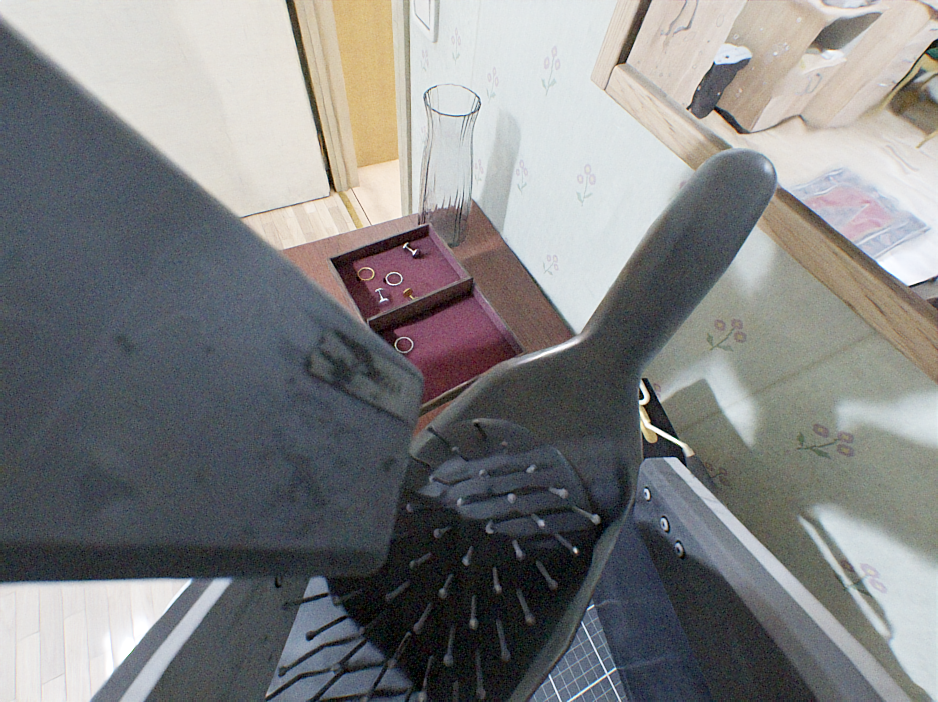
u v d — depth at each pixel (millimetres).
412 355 420
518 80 458
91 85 1182
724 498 408
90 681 965
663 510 85
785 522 353
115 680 50
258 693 72
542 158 471
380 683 89
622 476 104
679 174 324
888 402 253
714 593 67
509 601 92
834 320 263
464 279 441
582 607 97
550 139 446
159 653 53
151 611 1043
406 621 92
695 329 365
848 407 275
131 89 1232
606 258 435
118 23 1105
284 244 1716
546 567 94
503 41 457
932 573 266
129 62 1180
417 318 444
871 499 283
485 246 609
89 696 951
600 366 113
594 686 350
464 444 106
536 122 457
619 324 117
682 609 78
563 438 107
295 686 91
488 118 542
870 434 269
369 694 77
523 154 501
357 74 1656
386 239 476
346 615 94
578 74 379
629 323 117
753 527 388
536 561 94
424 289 466
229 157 1532
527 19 412
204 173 1536
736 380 346
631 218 384
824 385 284
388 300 439
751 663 58
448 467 104
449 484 102
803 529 340
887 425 258
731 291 320
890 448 261
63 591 1045
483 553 96
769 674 54
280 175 1688
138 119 1302
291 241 1729
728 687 64
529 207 531
